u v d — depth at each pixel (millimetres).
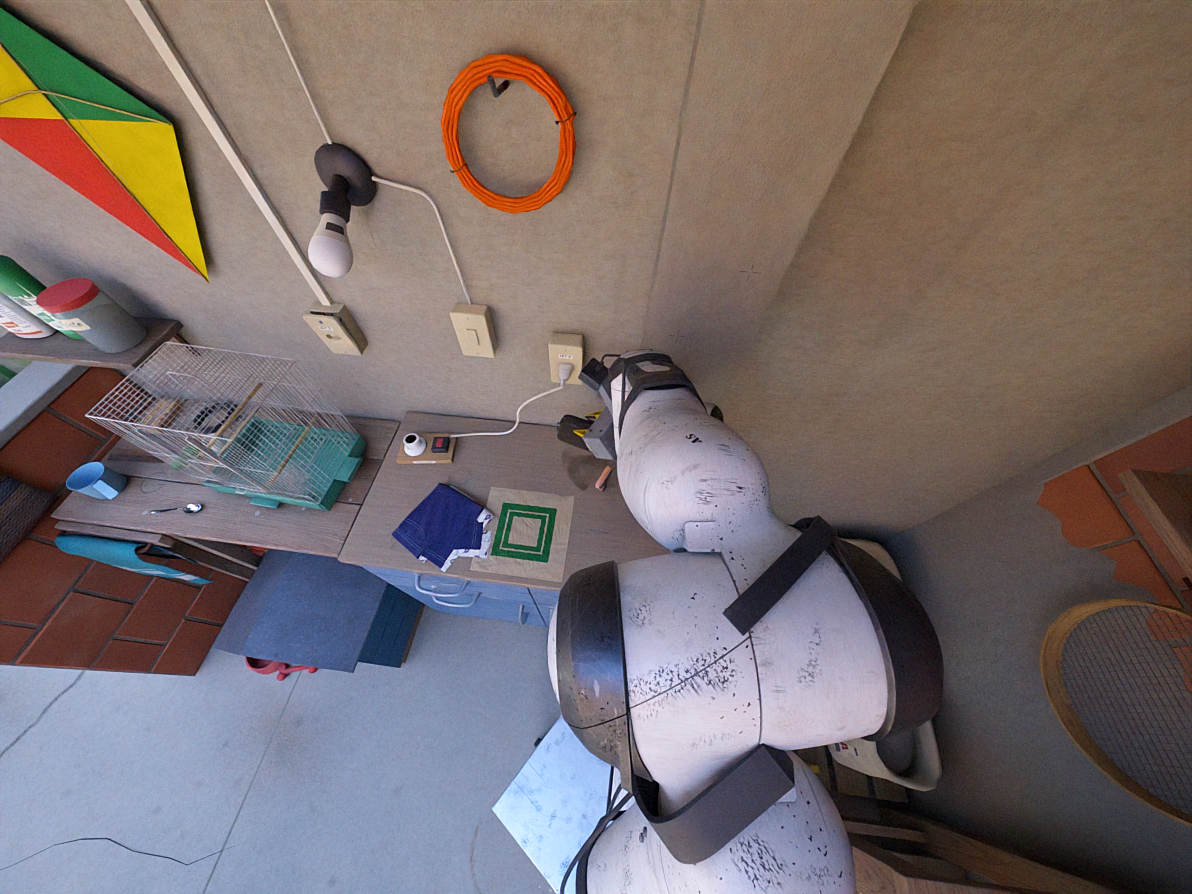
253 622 1097
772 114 447
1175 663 736
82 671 1515
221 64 520
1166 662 746
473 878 1217
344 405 1190
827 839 187
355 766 1366
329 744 1400
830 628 194
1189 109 442
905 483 1170
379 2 454
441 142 569
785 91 429
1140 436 821
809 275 671
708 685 189
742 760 193
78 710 1445
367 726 1430
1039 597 977
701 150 484
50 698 1465
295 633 1125
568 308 789
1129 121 458
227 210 697
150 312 948
